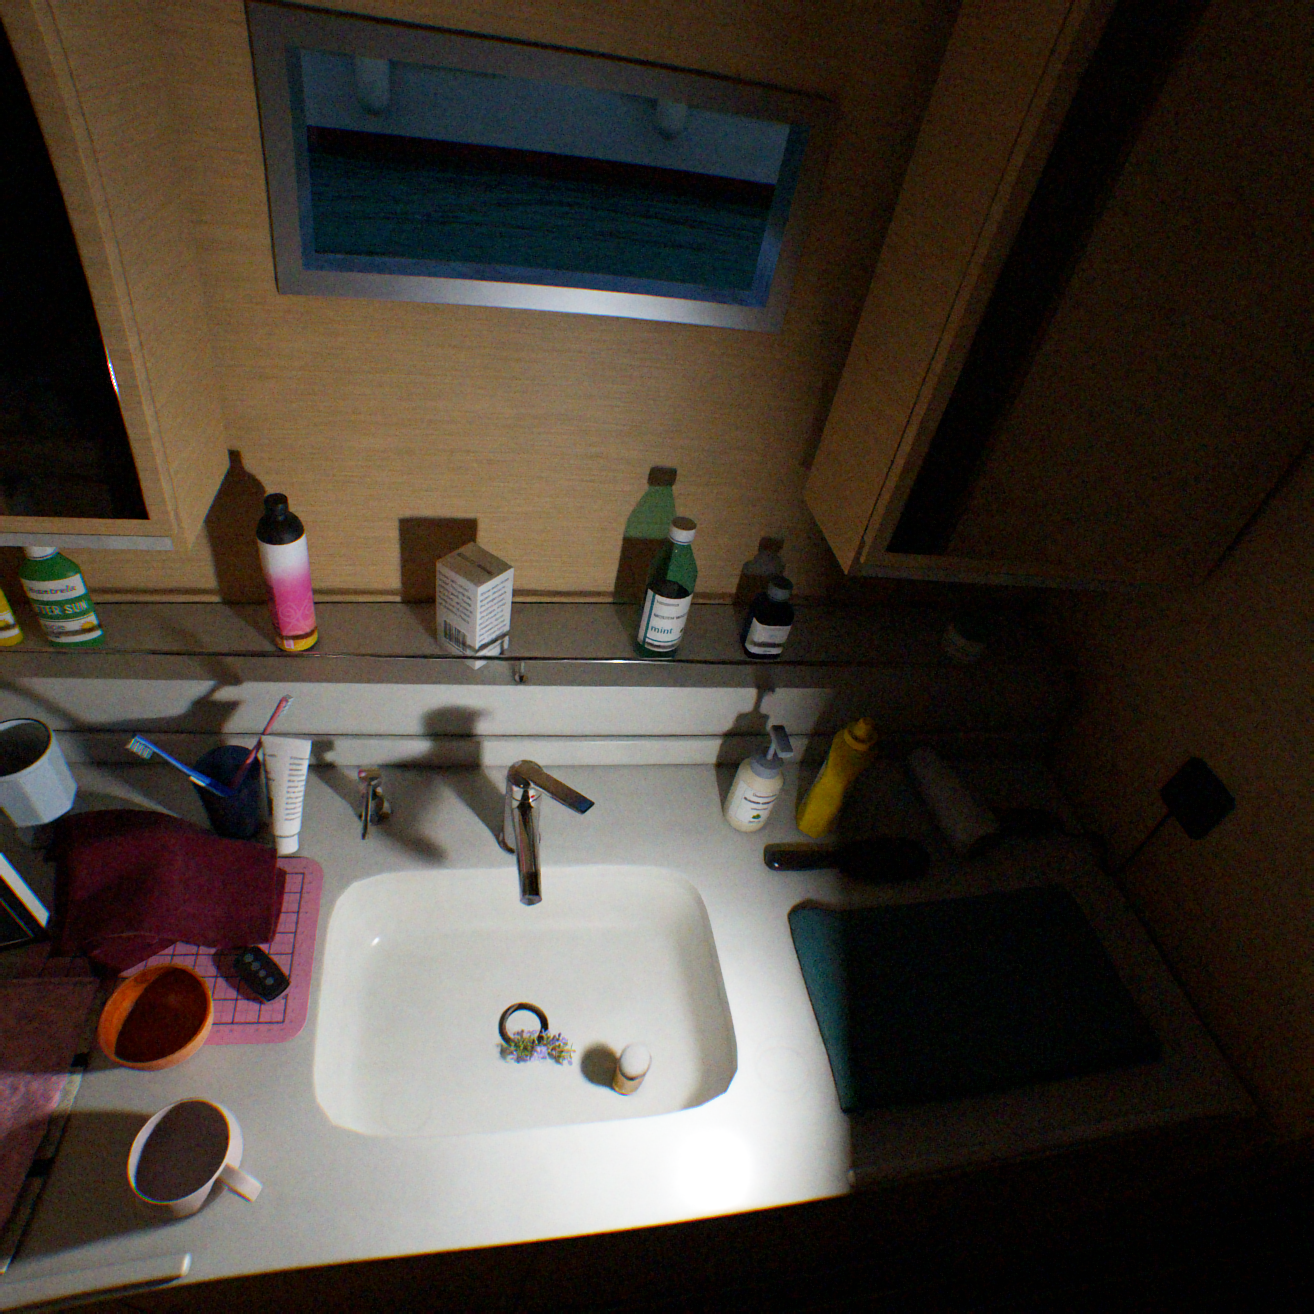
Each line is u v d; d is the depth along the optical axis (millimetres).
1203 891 941
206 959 782
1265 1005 854
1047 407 726
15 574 901
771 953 907
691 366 897
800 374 928
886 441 782
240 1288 688
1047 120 550
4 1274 578
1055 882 1047
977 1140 772
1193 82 543
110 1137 650
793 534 1097
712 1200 698
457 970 949
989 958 920
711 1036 884
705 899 950
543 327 833
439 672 964
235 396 814
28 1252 588
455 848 944
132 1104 672
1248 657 892
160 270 608
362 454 894
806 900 970
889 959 901
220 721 936
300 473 893
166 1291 595
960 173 645
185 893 798
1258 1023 861
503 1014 917
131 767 941
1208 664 947
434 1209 656
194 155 654
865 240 825
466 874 934
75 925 751
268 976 771
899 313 752
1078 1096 822
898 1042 824
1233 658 912
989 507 802
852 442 854
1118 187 588
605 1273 955
